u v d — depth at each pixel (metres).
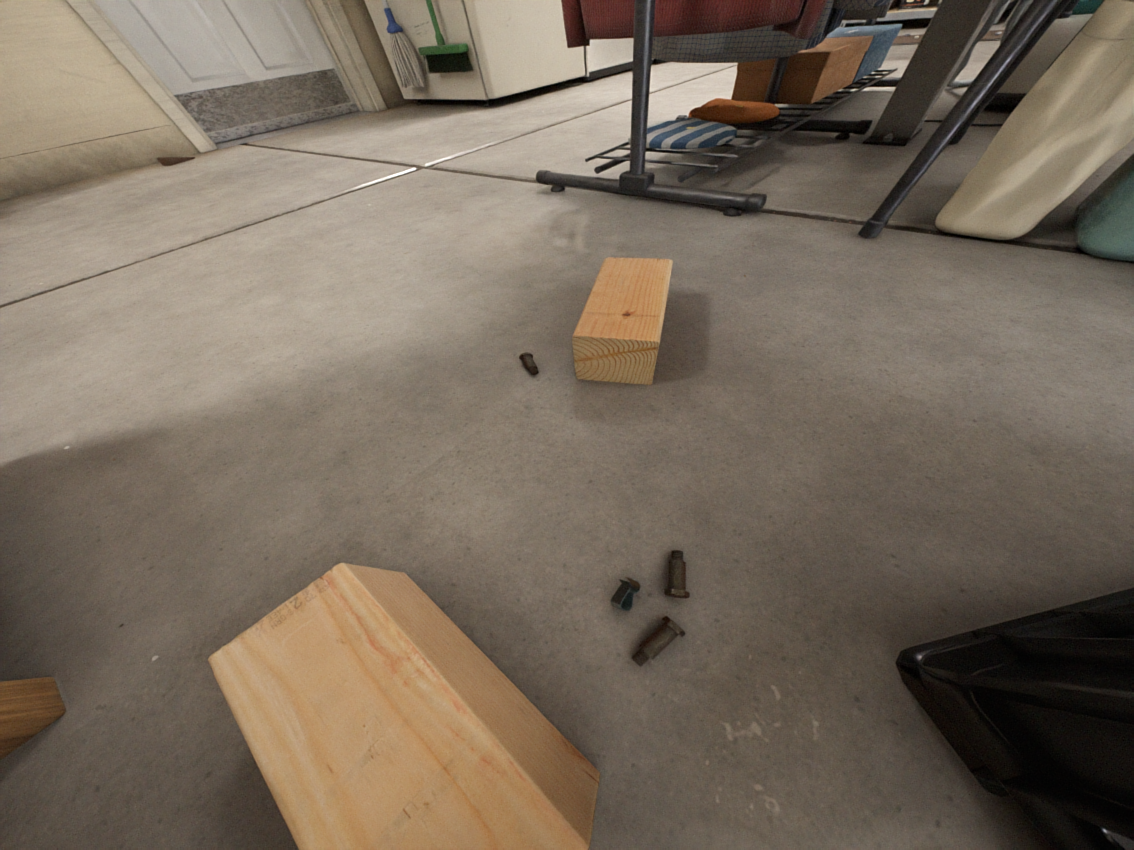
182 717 0.263
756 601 0.283
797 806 0.211
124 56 1.393
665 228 0.740
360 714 0.190
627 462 0.376
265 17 1.664
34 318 0.702
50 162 1.412
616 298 0.436
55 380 0.558
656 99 1.634
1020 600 0.269
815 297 0.541
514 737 0.194
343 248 0.806
